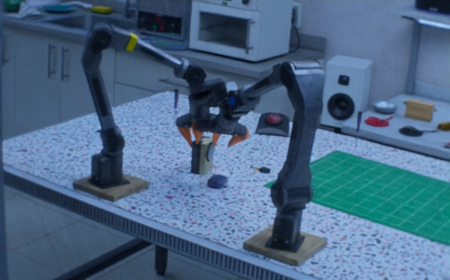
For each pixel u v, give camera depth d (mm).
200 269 3418
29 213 3820
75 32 3668
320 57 3599
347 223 2027
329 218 2051
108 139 2055
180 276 3342
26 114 4009
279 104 3357
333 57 3632
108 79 3632
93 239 3612
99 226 3753
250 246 1831
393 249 1892
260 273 1780
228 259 1823
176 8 3549
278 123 2712
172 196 2118
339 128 3334
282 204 1790
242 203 2108
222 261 1834
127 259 3451
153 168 2308
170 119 2780
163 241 1923
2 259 1401
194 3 3356
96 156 2077
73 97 3786
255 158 2456
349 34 3559
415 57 3333
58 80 3818
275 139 2651
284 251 1807
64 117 3853
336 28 3588
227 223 1978
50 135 2521
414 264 1818
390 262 1823
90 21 4167
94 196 2075
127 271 3345
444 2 3066
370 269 1783
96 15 4141
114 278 3275
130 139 2542
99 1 4291
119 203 2045
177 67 2058
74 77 3752
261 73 3158
